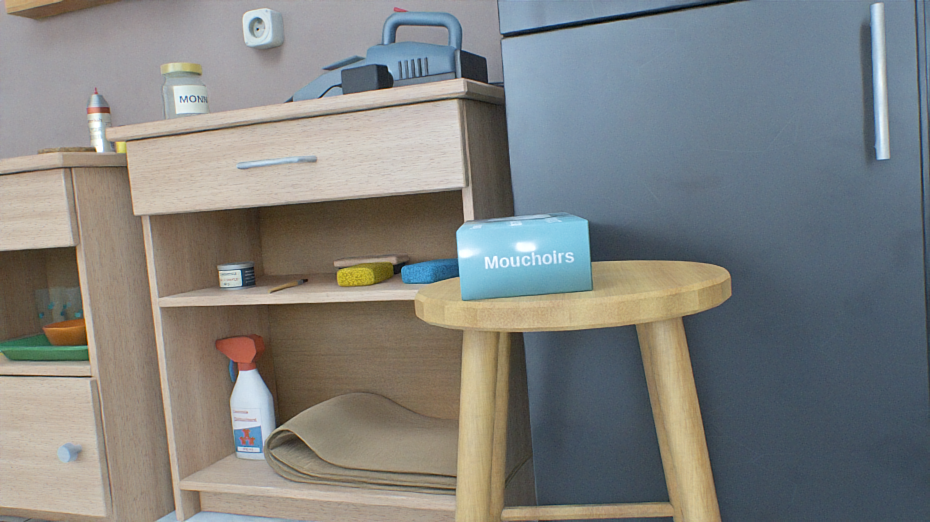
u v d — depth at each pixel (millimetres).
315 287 1378
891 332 883
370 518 1358
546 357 1035
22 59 1909
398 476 1310
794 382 926
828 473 923
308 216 1645
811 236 903
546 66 994
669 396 712
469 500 731
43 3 1767
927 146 869
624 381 1001
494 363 740
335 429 1426
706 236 945
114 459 1387
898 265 874
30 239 1361
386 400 1591
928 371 875
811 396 921
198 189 1336
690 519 709
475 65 1378
